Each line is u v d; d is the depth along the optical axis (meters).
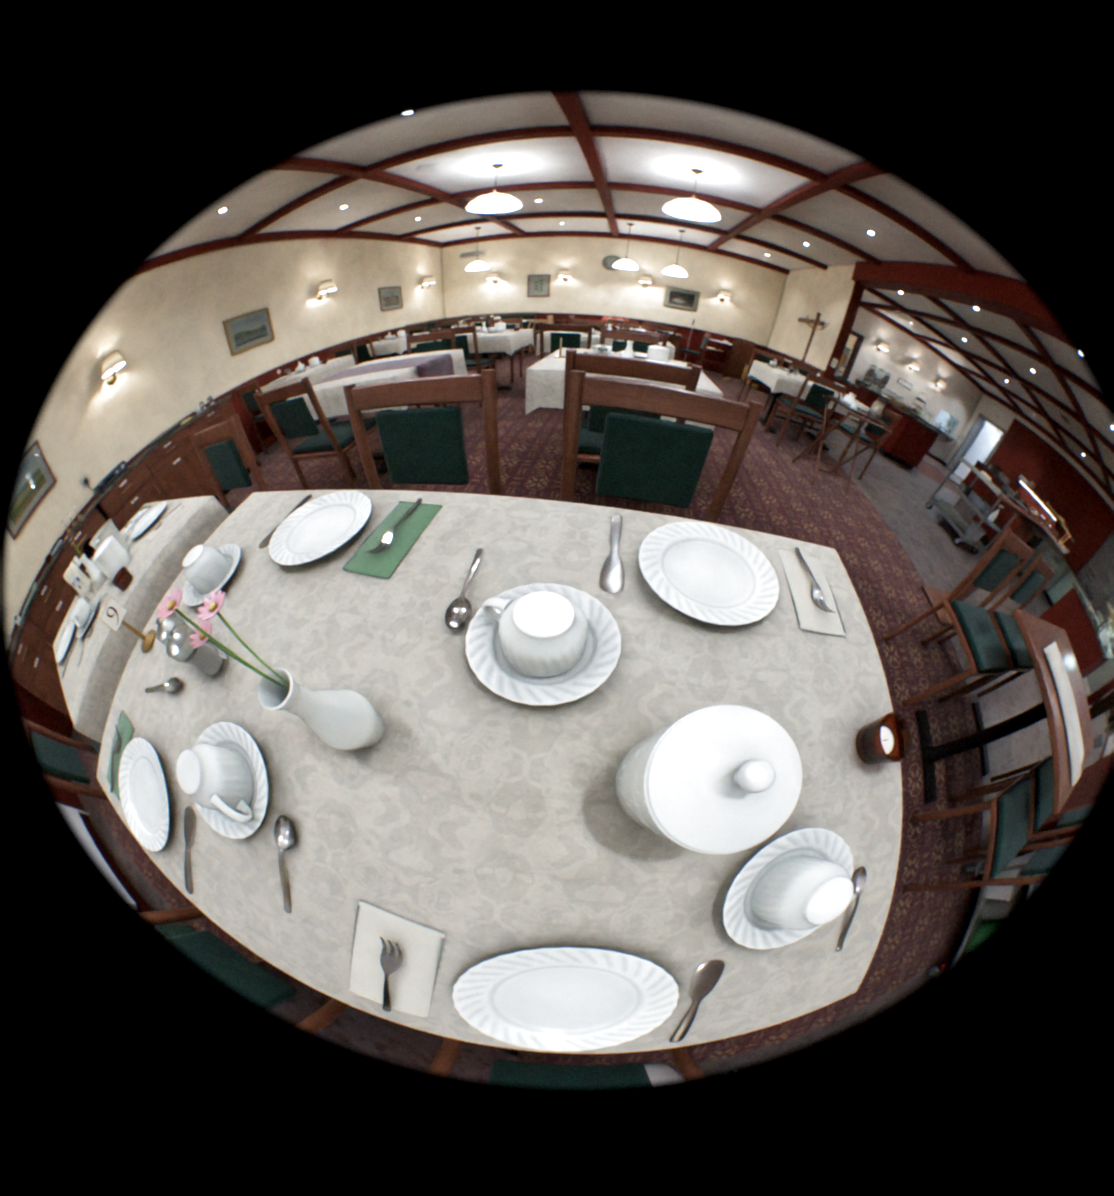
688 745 0.170
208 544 0.402
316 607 0.338
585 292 3.971
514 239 2.950
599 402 0.611
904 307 1.688
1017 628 0.725
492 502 0.479
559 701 0.276
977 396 2.736
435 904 0.155
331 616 0.332
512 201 0.968
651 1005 0.073
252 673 0.269
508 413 2.529
